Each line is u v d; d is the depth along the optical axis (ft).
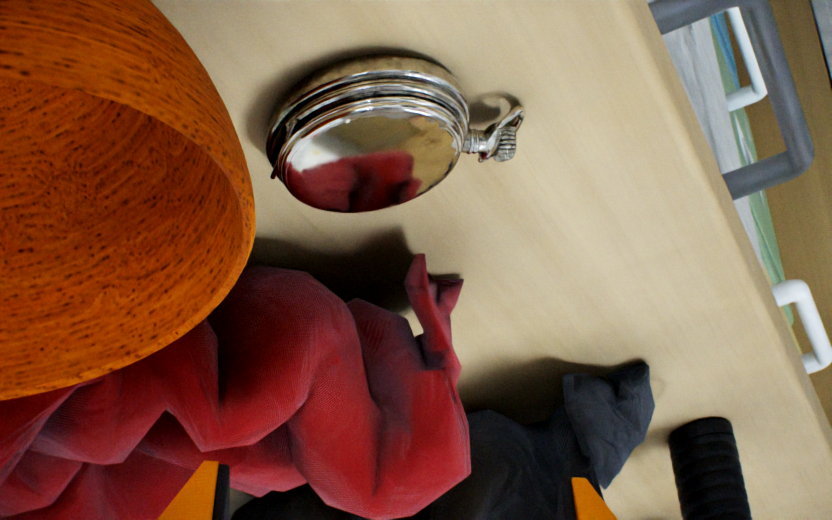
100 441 1.341
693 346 1.816
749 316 1.770
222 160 0.932
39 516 1.421
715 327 1.780
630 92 1.323
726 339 1.815
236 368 1.362
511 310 1.647
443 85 1.223
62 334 1.155
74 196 1.143
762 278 1.829
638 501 2.272
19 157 1.138
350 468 1.390
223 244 1.060
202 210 1.080
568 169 1.415
